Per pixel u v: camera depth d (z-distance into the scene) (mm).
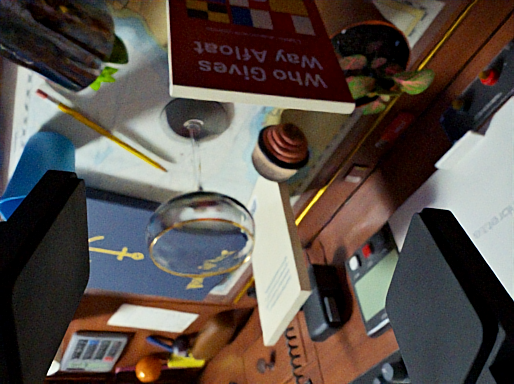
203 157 600
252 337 929
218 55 316
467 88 532
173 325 950
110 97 513
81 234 109
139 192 635
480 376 83
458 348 87
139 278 759
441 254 97
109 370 1027
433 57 530
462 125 530
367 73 439
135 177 612
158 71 495
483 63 522
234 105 543
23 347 82
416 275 107
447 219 106
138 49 473
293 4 385
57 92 500
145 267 737
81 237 109
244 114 555
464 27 506
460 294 88
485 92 509
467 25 505
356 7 412
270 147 532
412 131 605
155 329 955
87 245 115
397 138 622
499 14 500
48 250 89
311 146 611
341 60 376
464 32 511
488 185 434
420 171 580
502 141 429
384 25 403
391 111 584
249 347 936
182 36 321
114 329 930
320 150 619
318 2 442
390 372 523
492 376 80
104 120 535
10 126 526
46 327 93
